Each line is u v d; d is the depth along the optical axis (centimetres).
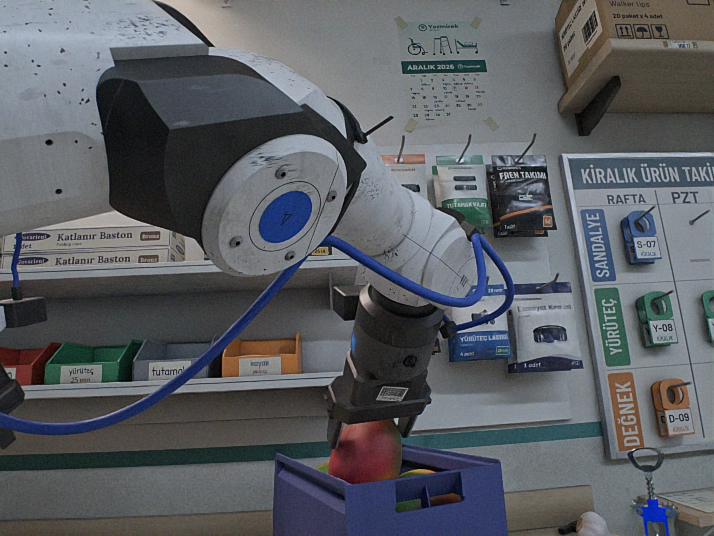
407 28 121.1
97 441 94.5
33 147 16.0
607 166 112.5
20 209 17.1
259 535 90.2
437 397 98.4
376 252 37.9
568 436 98.9
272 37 118.8
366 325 48.7
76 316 98.8
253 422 96.8
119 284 89.4
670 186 112.0
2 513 90.2
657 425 98.5
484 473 56.7
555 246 108.9
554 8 125.2
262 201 21.1
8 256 86.7
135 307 99.9
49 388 78.3
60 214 18.6
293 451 95.8
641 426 98.3
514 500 93.8
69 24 16.5
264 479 94.3
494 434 98.4
